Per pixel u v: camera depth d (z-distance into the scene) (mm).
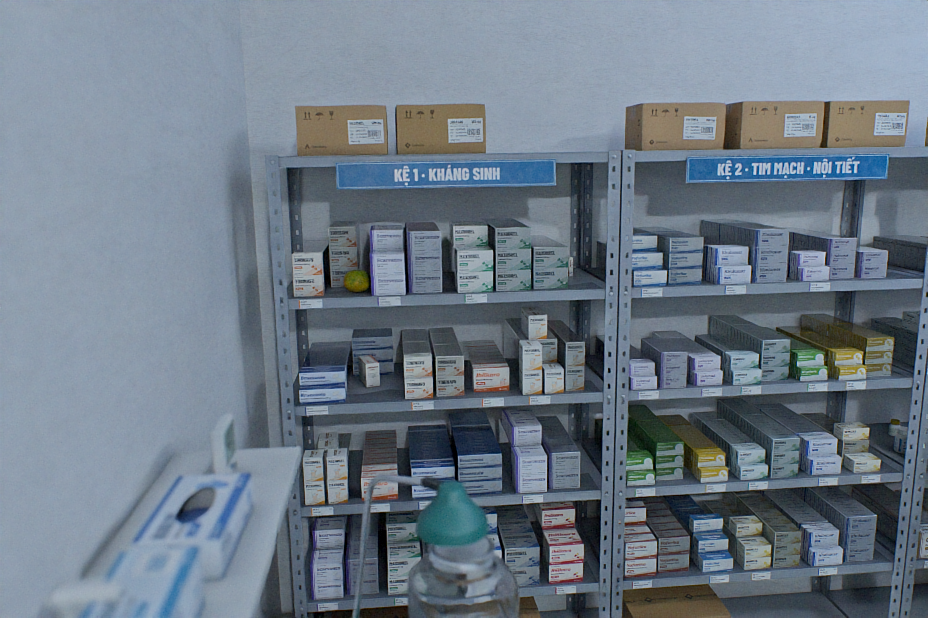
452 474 2325
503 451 2568
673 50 2549
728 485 2377
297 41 2426
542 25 2491
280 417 2661
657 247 2346
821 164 2197
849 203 2702
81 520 1080
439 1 2445
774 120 2193
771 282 2282
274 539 1180
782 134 2203
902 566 2494
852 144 2251
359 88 2473
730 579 2444
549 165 2120
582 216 2582
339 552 2381
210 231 1907
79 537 1071
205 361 1812
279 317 2131
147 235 1415
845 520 2477
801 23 2574
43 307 986
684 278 2260
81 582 673
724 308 2746
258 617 2359
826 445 2441
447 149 2114
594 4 2495
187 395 1647
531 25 2488
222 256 2032
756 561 2461
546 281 2236
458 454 2299
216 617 961
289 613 2809
